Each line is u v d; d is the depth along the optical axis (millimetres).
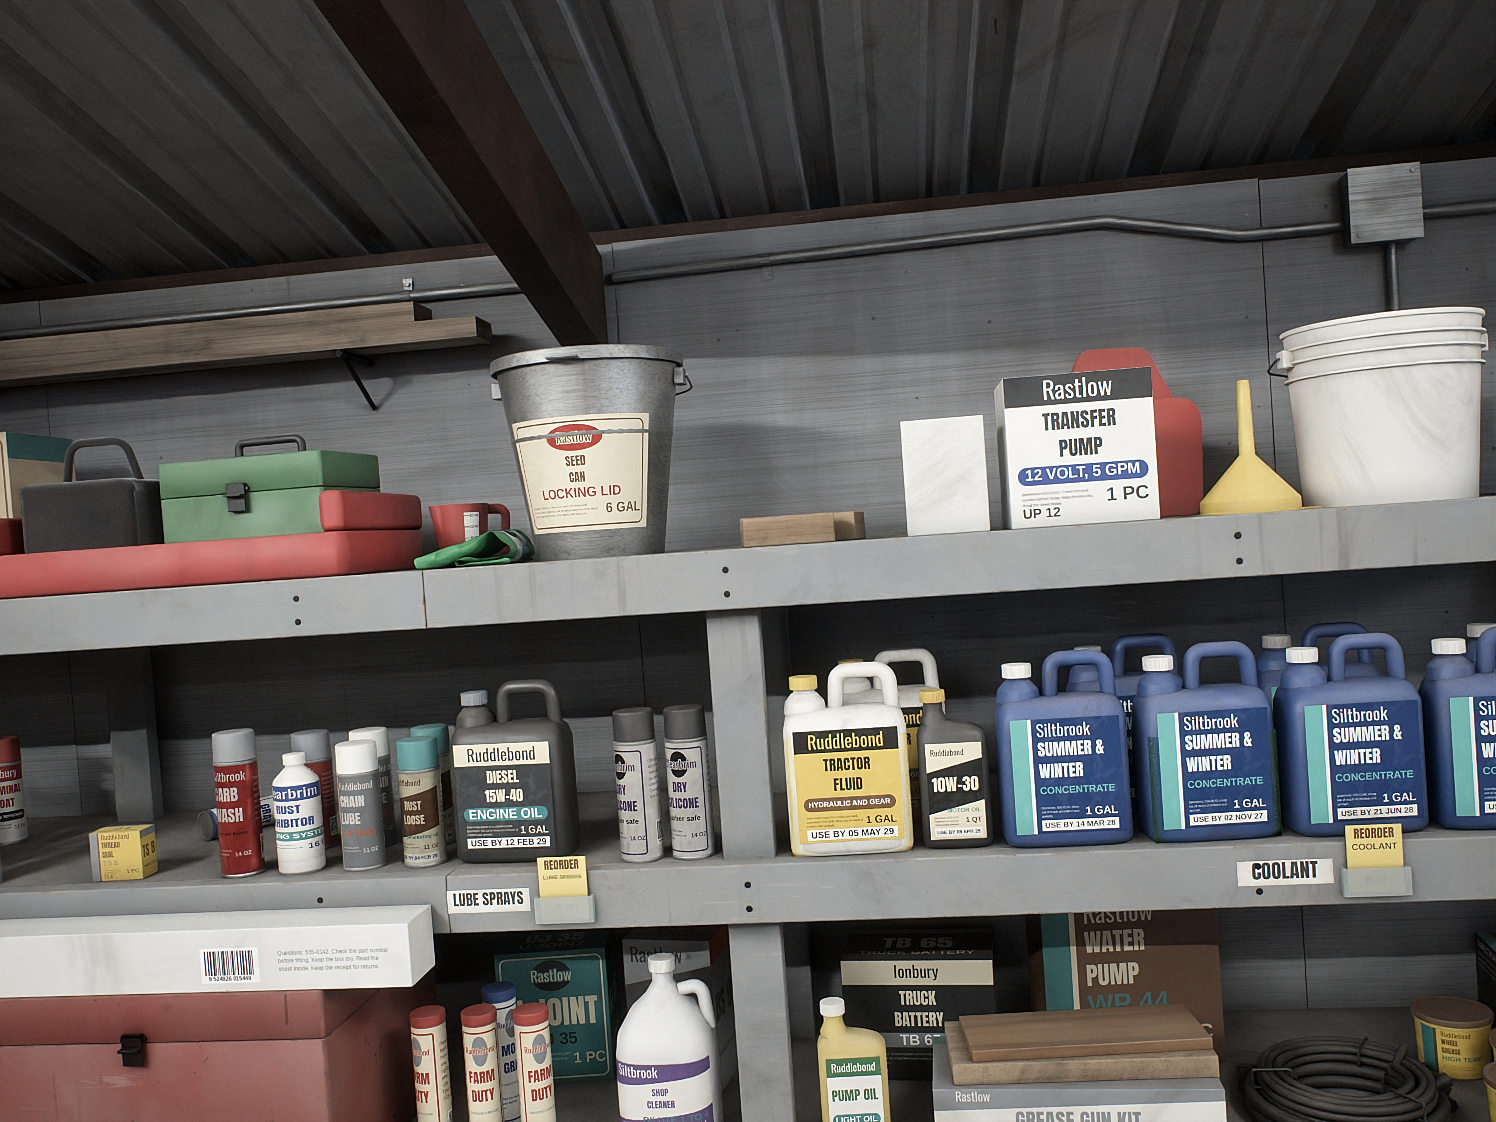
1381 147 2352
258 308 2542
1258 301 2334
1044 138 2282
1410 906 2338
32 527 2087
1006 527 1923
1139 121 2236
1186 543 1784
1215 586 2360
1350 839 1765
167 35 1909
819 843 1882
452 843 2147
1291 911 2364
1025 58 2038
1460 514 1739
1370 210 2256
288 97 2063
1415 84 2157
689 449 2470
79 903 2007
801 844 1886
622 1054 1947
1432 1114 1845
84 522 2071
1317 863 1777
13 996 1918
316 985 1859
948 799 1876
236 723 2603
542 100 2099
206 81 2018
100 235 2494
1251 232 2309
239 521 2070
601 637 2505
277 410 2570
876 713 1882
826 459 2439
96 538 2070
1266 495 1801
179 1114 1890
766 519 1906
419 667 2552
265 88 2037
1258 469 1834
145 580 1996
